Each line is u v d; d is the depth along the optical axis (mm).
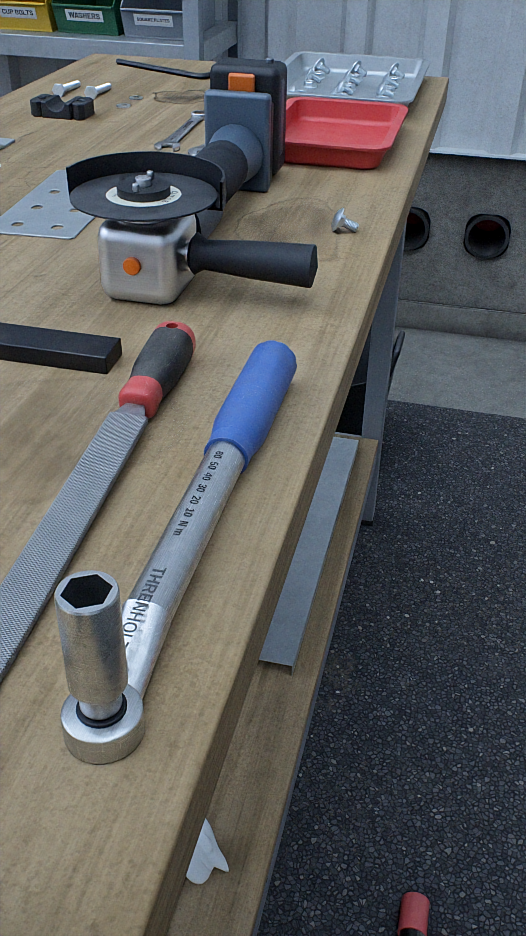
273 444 562
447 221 2497
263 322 704
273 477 533
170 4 2184
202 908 994
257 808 1098
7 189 959
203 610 440
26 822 343
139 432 546
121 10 1995
